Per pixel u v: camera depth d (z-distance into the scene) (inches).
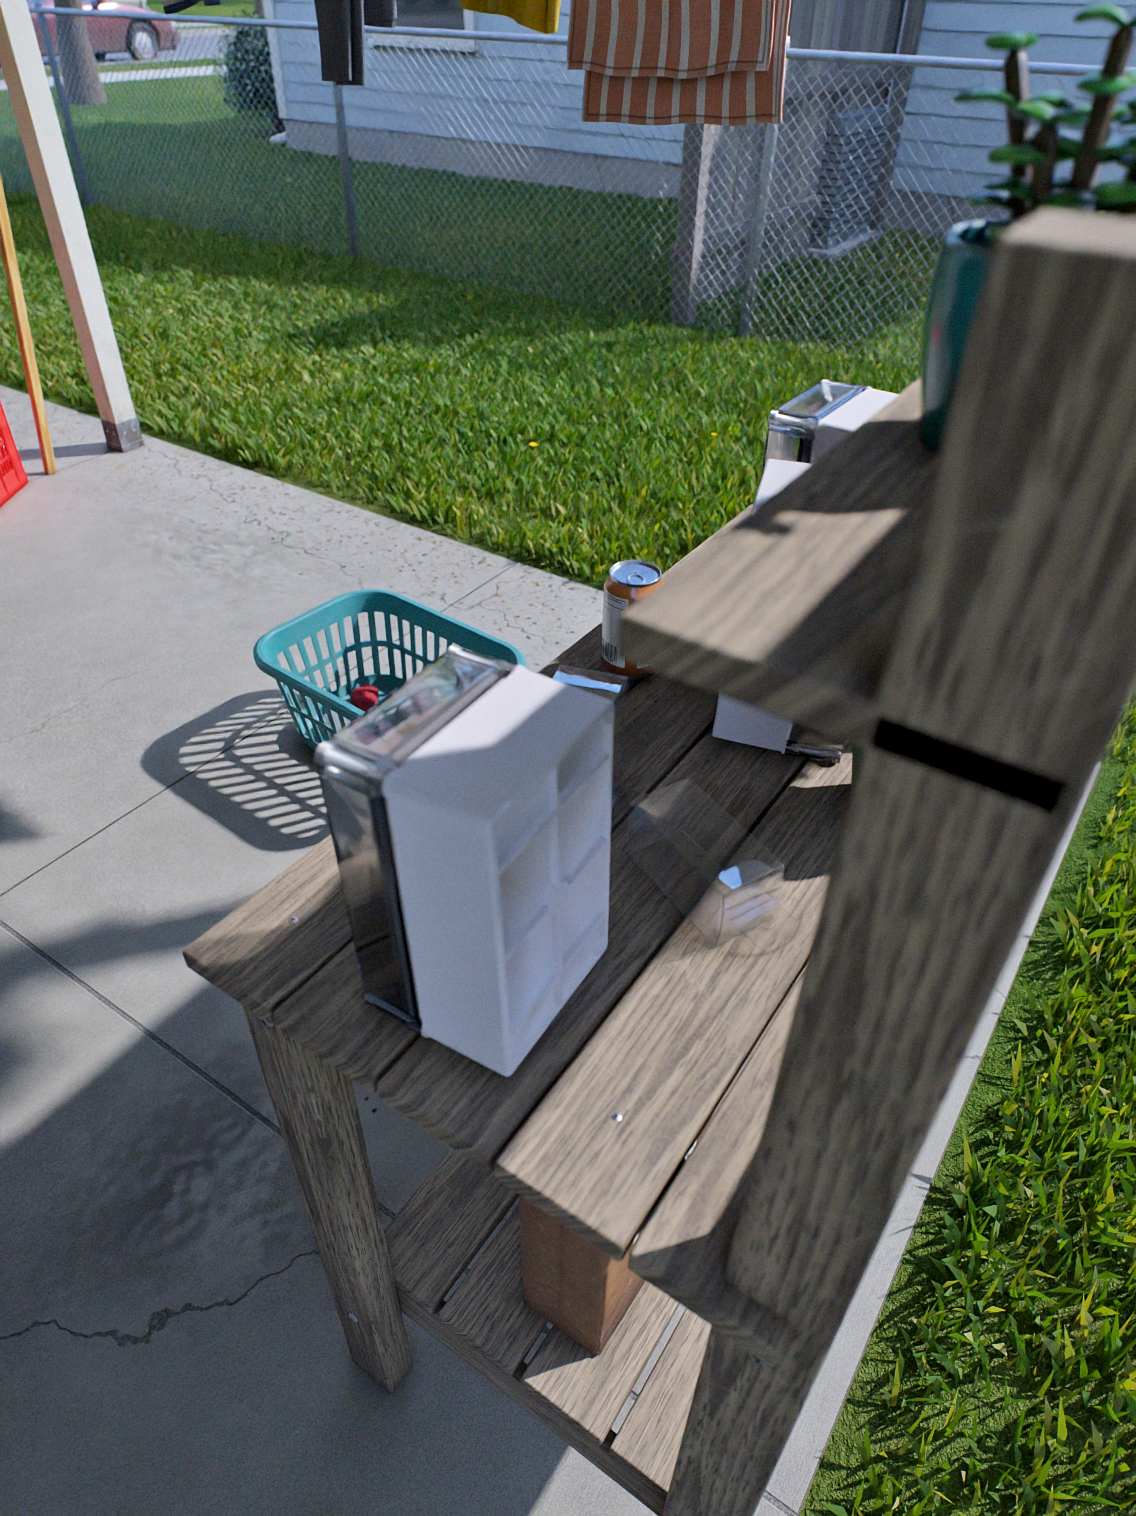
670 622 14.37
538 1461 48.82
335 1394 50.97
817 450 41.40
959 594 11.40
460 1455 48.97
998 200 17.36
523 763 23.05
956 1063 15.38
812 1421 50.35
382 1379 50.23
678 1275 23.55
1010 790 12.35
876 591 15.18
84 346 139.60
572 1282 40.12
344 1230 39.89
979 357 9.99
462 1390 51.20
